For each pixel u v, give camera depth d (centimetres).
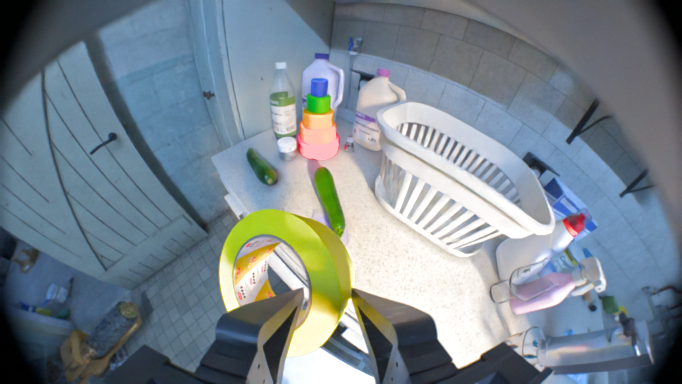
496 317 23.4
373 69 57.5
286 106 47.9
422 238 37.4
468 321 23.6
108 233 40.0
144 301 58.8
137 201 53.1
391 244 35.6
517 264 26.1
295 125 56.2
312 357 30.2
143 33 25.8
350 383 26.1
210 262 96.9
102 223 36.1
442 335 22.1
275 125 52.9
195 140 79.7
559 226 18.3
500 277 29.7
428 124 46.9
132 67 30.3
